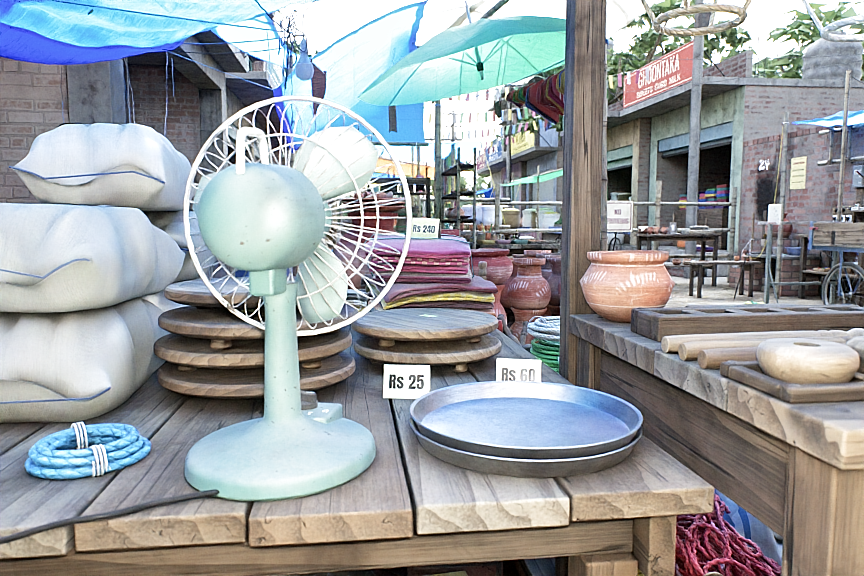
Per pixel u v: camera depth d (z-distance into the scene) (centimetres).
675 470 69.2
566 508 62.4
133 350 94.1
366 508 60.1
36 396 83.2
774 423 59.8
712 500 64.9
